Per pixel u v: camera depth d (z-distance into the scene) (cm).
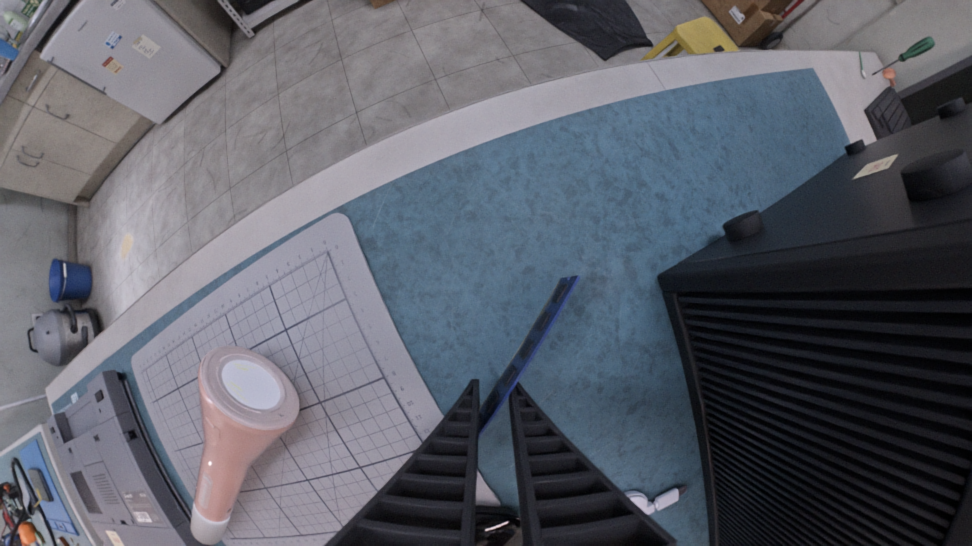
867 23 52.6
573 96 19.2
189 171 100.9
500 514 15.9
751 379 11.2
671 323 17.7
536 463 9.4
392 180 18.0
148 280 94.7
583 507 7.1
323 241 17.2
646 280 18.1
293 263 16.9
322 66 107.7
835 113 21.5
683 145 19.1
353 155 18.2
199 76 94.1
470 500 7.4
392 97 107.2
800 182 19.7
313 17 110.5
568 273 17.9
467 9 112.9
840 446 5.4
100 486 10.2
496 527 14.3
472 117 18.7
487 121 18.7
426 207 17.9
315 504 15.3
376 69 108.2
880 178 7.6
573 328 17.6
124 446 11.6
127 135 91.1
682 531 16.3
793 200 15.9
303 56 108.0
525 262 17.8
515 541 14.4
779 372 9.3
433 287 17.5
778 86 20.8
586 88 19.3
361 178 18.1
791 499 7.7
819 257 6.5
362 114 106.1
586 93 19.3
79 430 12.1
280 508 15.0
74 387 13.7
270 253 16.9
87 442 10.8
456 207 18.0
